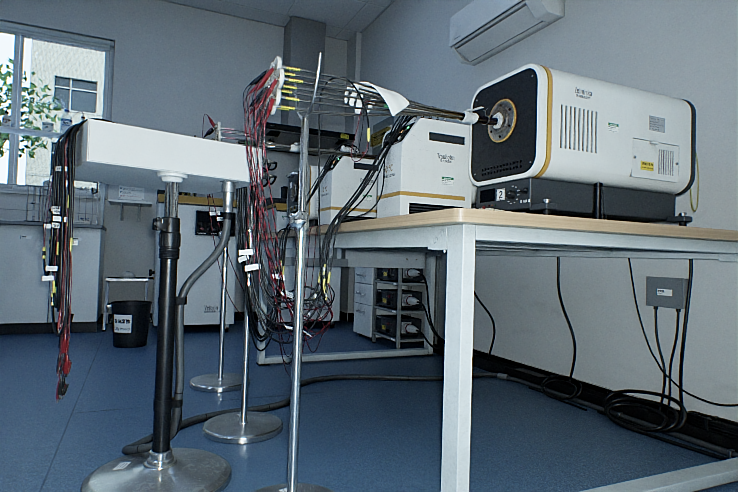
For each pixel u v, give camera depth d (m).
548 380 2.600
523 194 1.466
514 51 3.067
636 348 2.242
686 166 1.666
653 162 1.602
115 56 4.558
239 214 1.832
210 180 1.579
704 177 2.001
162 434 1.435
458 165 1.789
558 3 2.690
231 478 1.494
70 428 1.865
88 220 4.074
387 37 4.702
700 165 2.018
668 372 2.104
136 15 4.632
